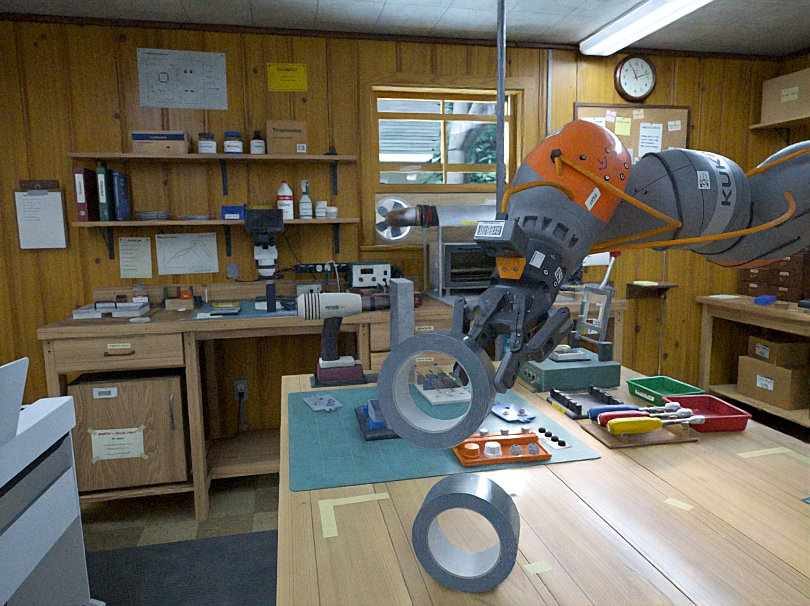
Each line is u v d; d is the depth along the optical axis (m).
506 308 0.608
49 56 2.750
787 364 3.276
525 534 0.716
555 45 3.246
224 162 2.937
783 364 3.274
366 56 3.062
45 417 1.628
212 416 3.033
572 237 0.629
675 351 3.712
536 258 0.610
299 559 0.670
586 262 3.488
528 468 0.907
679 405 1.083
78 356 2.298
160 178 2.925
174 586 2.054
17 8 2.628
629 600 0.589
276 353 3.166
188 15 2.746
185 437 2.512
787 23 2.982
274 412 3.207
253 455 2.826
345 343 3.202
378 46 3.068
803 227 0.812
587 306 1.461
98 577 2.113
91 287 2.923
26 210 2.782
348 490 0.841
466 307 0.631
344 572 0.643
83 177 2.654
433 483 0.860
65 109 2.794
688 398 1.162
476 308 0.640
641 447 0.985
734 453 0.954
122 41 2.808
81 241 2.886
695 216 0.728
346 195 3.135
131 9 2.660
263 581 2.076
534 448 0.946
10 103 2.742
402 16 2.801
